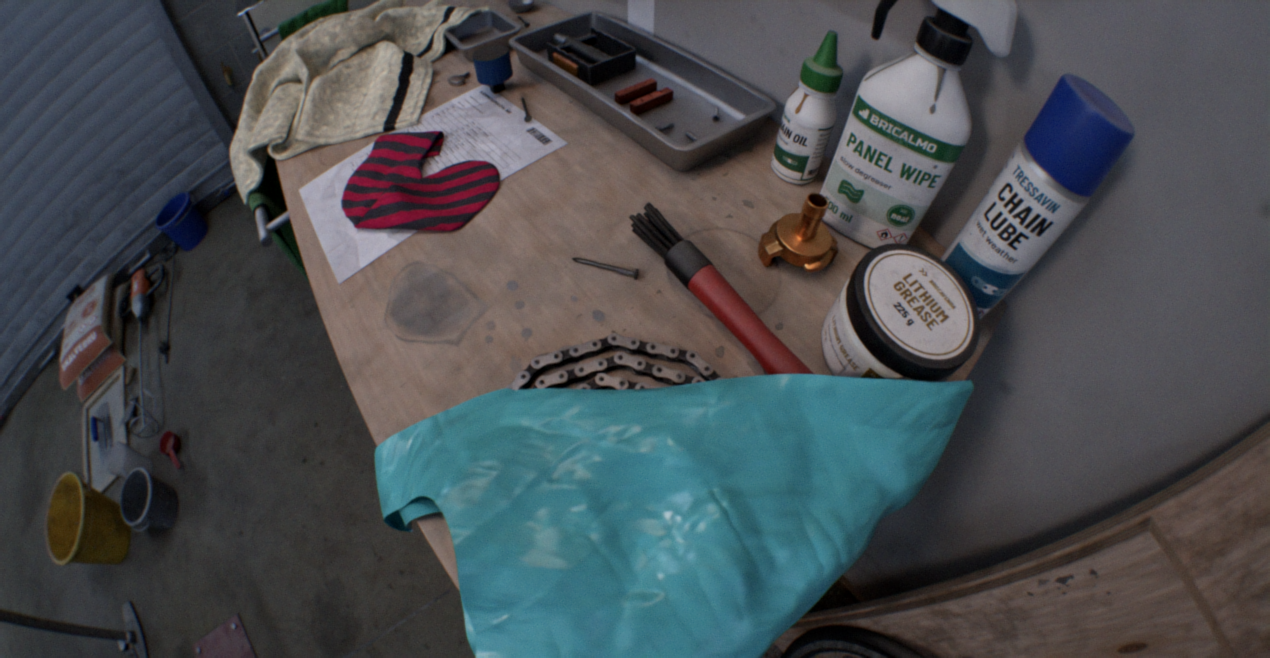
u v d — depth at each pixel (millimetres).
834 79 298
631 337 299
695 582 216
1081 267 248
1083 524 325
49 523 673
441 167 401
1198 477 168
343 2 1032
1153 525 199
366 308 322
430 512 239
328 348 1323
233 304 1419
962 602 396
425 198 368
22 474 919
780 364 276
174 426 1150
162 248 1553
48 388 1173
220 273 1503
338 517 1054
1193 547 168
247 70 1505
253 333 1351
